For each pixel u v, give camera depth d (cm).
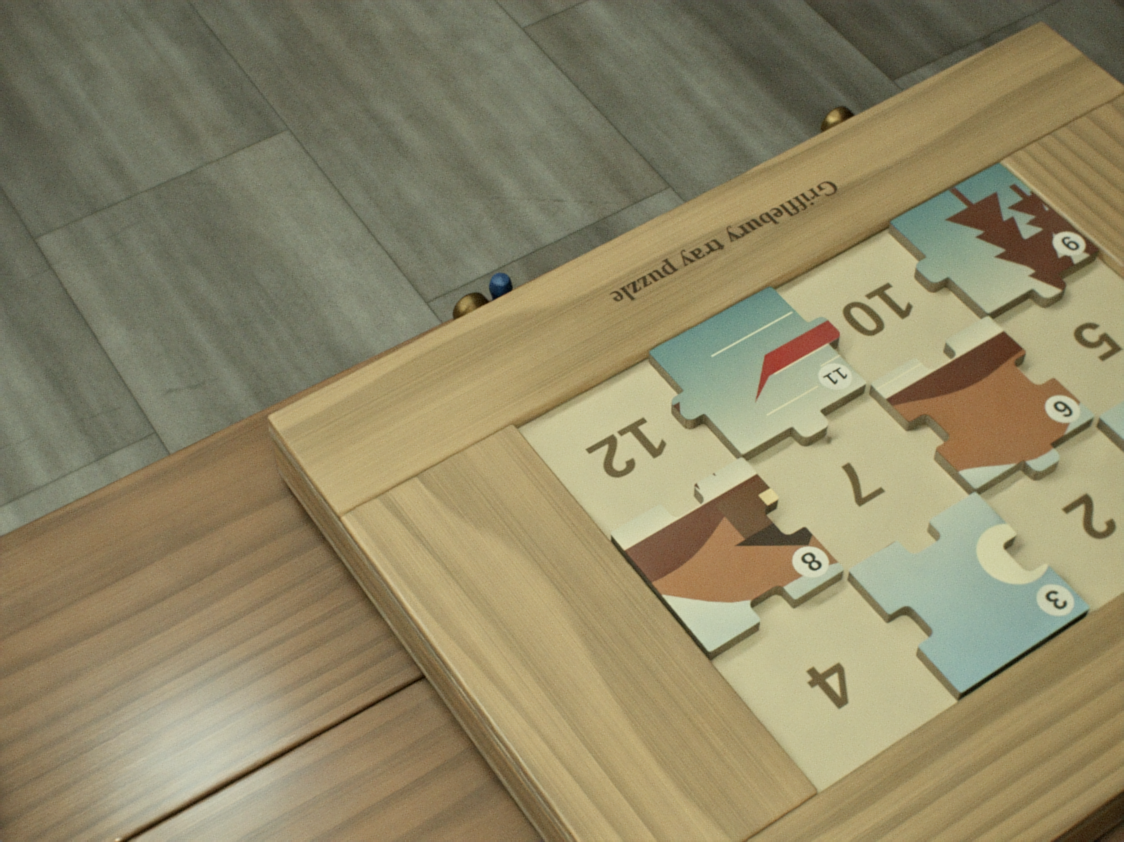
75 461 179.8
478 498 80.8
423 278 193.6
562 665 75.7
